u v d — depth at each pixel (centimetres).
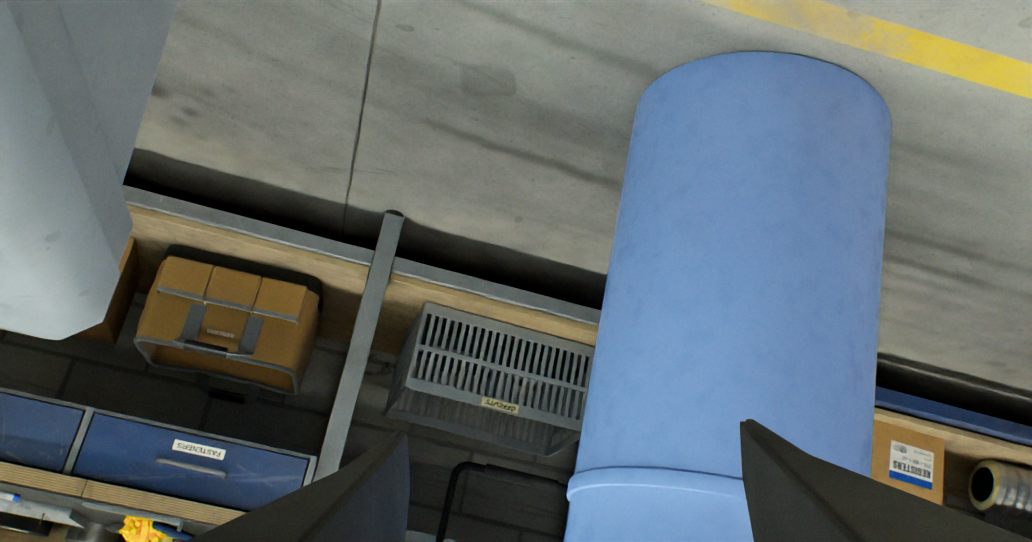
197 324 247.0
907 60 163.4
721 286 152.1
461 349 270.3
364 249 248.7
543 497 310.7
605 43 173.6
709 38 167.2
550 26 172.1
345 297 268.4
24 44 48.0
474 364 281.6
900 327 261.4
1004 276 225.2
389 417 283.7
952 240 214.6
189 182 262.4
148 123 235.7
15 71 47.8
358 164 233.9
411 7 174.8
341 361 311.1
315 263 248.9
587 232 244.0
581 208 232.7
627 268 165.4
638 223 167.4
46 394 289.8
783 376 146.2
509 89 192.4
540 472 313.1
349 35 186.3
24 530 261.5
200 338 247.0
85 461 217.4
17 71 48.0
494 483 308.8
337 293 266.6
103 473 217.3
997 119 173.5
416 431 309.0
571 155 211.0
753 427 19.1
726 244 154.8
